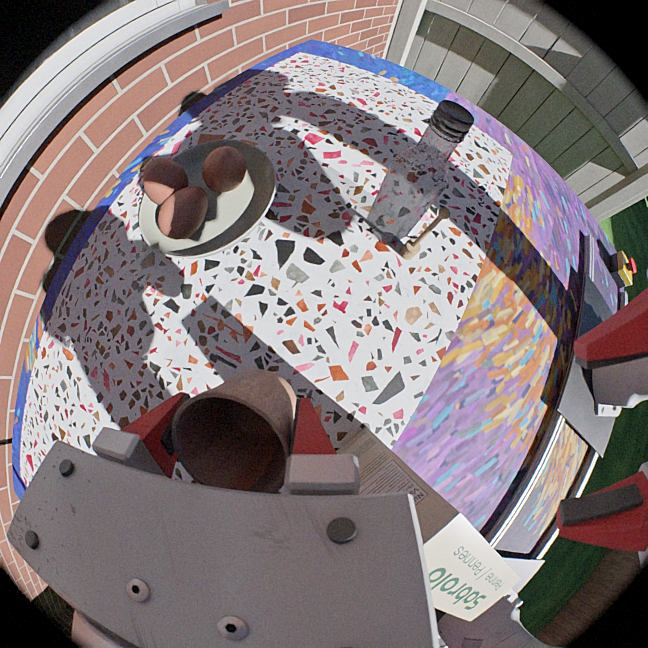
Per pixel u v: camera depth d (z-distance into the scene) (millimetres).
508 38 386
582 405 300
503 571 95
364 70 378
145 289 295
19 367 288
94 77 131
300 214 321
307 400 107
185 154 285
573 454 316
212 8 163
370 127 350
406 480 154
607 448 1287
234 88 350
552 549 1139
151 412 90
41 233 249
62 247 318
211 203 311
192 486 51
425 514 114
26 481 222
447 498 294
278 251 313
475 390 314
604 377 279
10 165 99
